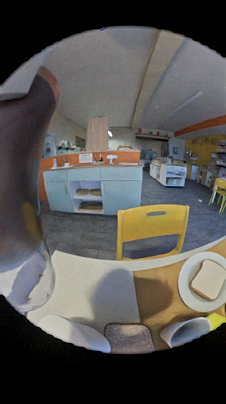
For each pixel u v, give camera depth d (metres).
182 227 0.494
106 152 1.653
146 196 2.587
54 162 1.494
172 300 0.096
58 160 1.636
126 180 1.402
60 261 0.183
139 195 1.472
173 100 1.910
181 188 3.334
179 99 1.758
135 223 0.469
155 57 0.380
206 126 2.547
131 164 1.431
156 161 4.550
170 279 0.155
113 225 1.451
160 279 0.161
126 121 4.391
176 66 0.530
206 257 0.175
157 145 9.449
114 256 0.914
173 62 0.444
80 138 4.642
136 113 2.950
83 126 4.603
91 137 1.630
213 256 0.166
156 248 1.017
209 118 2.158
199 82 0.720
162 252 0.949
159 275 0.173
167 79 1.036
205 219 1.456
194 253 0.217
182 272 0.155
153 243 1.100
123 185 1.411
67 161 1.660
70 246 0.952
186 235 1.164
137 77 1.138
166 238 1.165
